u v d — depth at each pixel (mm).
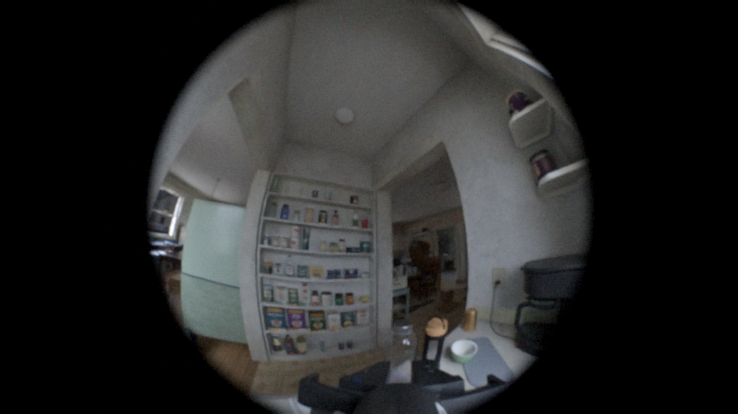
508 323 273
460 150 725
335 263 1417
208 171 1569
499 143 463
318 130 1426
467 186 683
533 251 287
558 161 189
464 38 253
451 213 4696
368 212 1758
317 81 799
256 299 783
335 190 1651
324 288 1273
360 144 1740
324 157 1732
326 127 1397
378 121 1352
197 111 139
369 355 977
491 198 532
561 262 130
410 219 6053
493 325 317
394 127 1433
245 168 1866
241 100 383
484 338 262
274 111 782
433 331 252
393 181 1521
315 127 1370
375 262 1484
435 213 5133
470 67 493
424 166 1209
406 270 2966
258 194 1065
